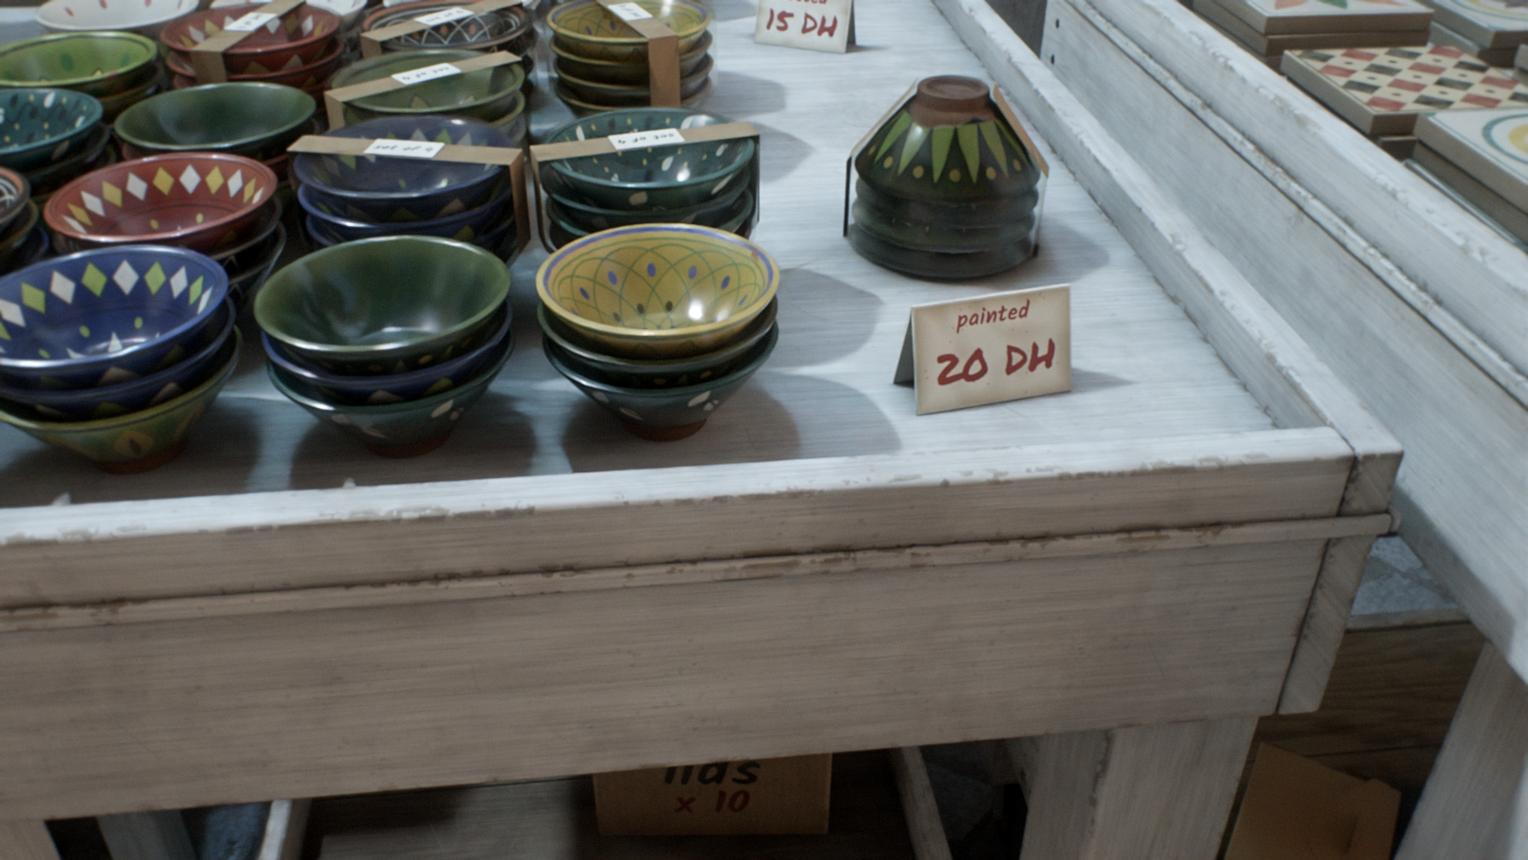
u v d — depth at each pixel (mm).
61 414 422
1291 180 595
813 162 704
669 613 439
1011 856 1292
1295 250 601
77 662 421
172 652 424
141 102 599
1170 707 494
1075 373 520
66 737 438
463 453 471
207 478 457
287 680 436
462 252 475
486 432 482
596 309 474
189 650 424
